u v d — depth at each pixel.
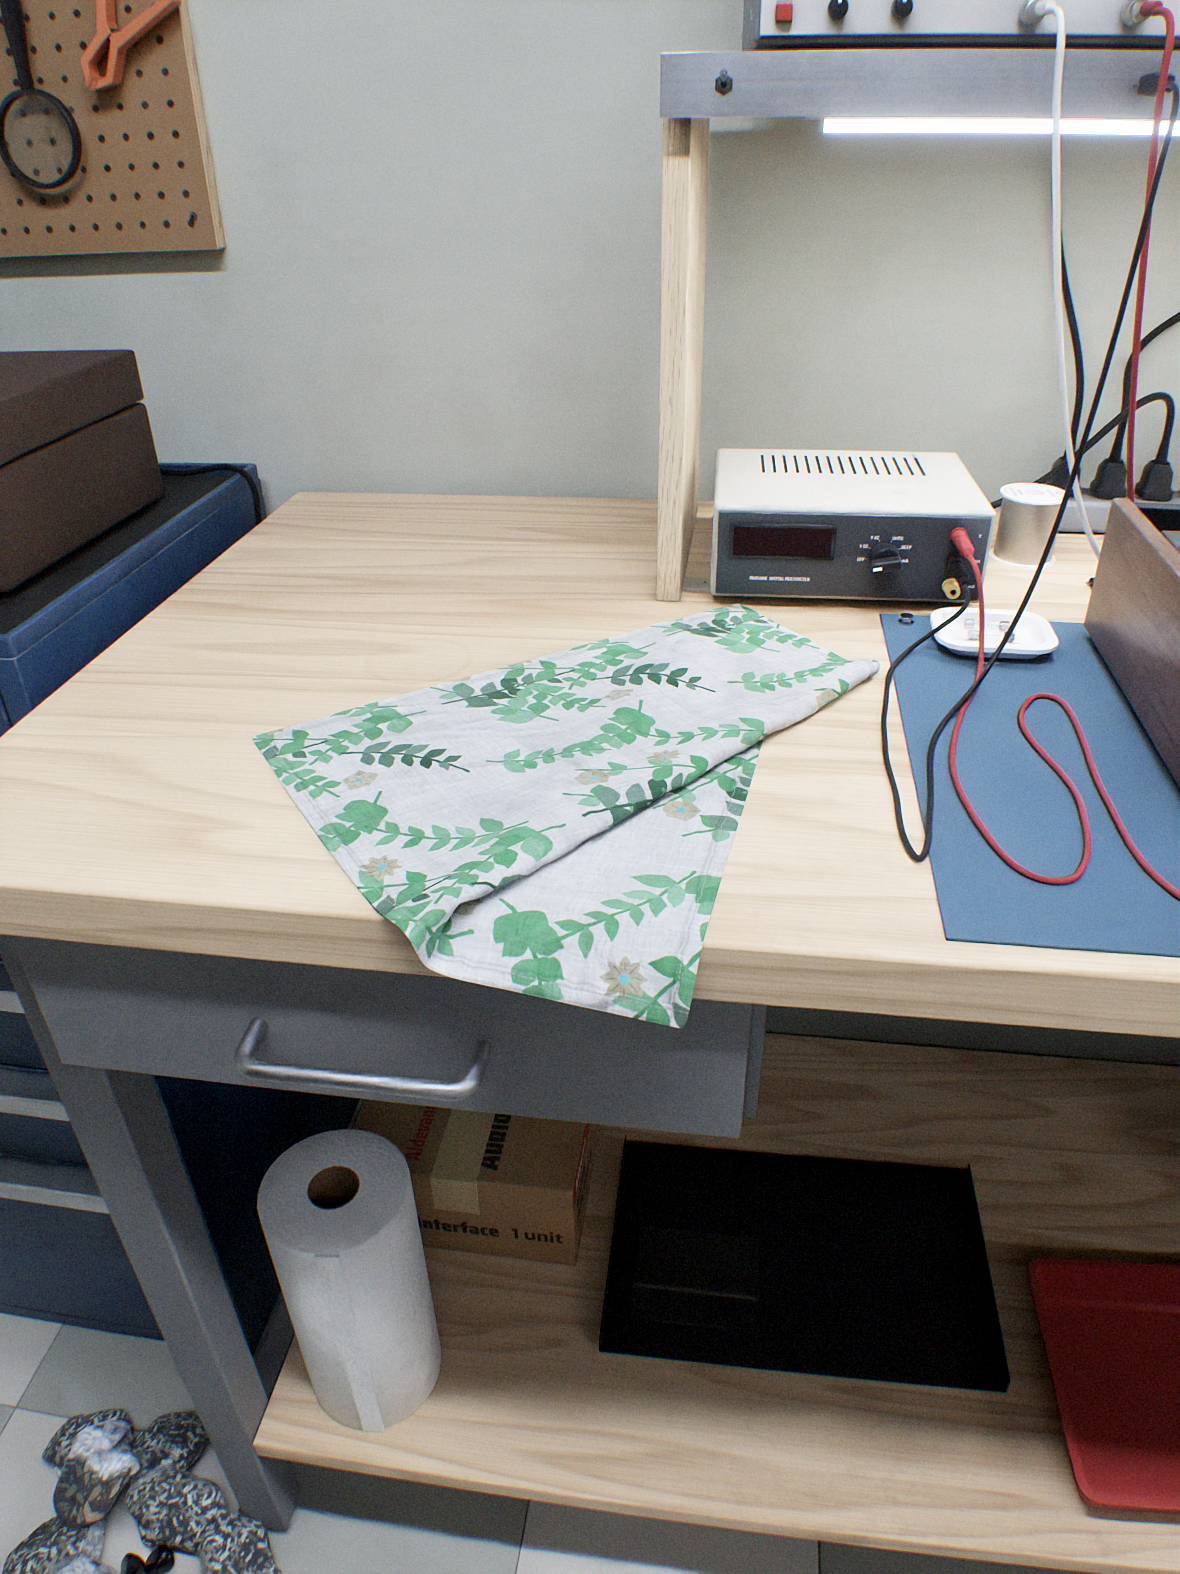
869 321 0.989
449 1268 1.137
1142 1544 0.888
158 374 1.115
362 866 0.566
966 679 0.734
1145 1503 0.871
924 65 0.633
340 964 0.555
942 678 0.736
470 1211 1.107
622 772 0.624
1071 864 0.553
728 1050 0.560
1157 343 0.960
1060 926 0.512
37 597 0.854
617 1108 0.597
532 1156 1.108
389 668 0.772
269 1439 0.985
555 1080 0.592
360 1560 1.070
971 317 0.973
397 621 0.843
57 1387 1.226
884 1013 0.518
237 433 1.137
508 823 0.588
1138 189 0.898
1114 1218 1.165
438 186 0.981
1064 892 0.534
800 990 0.518
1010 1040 1.427
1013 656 0.754
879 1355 1.042
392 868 0.564
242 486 1.105
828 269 0.970
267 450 1.143
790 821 0.596
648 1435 0.984
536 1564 1.065
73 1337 1.280
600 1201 1.205
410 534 1.018
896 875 0.553
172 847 0.588
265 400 1.114
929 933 0.513
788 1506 0.928
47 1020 0.632
